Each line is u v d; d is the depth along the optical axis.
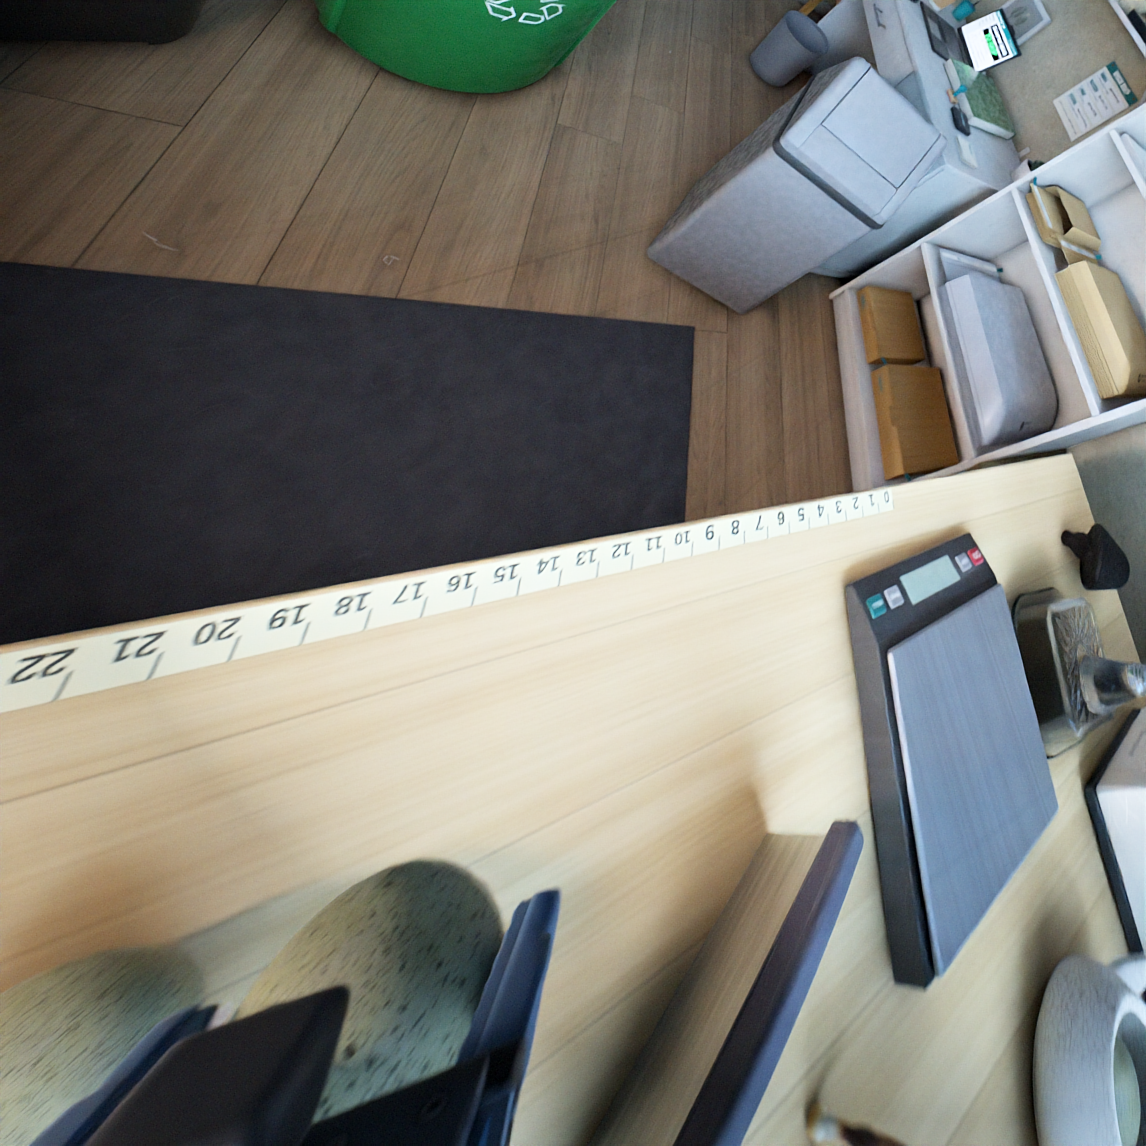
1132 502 1.462
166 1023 0.125
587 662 0.377
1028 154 2.097
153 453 0.765
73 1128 0.106
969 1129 0.399
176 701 0.263
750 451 1.424
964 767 0.489
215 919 0.244
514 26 1.225
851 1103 0.361
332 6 1.143
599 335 1.291
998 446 1.476
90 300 0.792
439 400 1.018
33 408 0.716
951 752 0.487
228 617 0.285
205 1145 0.080
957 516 0.709
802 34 2.423
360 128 1.154
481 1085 0.103
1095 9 2.139
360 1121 0.097
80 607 0.671
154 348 0.811
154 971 0.210
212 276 0.894
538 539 1.020
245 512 0.796
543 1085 0.282
